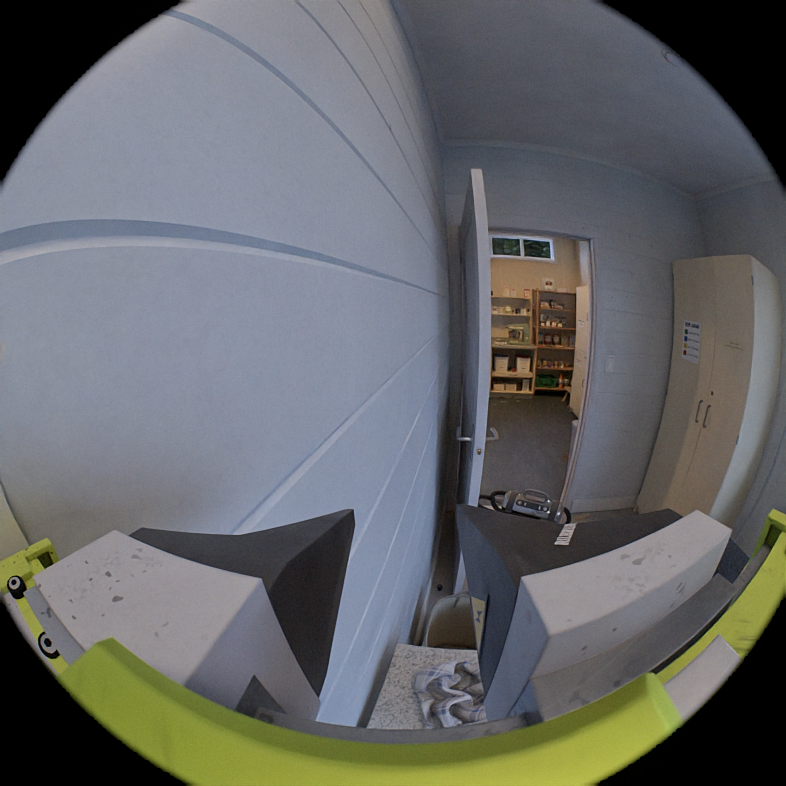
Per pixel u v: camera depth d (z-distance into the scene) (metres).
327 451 0.236
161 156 0.060
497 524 0.059
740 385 0.666
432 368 0.939
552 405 4.398
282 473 0.173
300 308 0.188
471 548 0.063
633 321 1.500
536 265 4.583
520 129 1.151
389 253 0.395
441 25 0.375
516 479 2.545
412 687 0.355
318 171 0.182
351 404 0.286
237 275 0.126
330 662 0.216
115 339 0.066
